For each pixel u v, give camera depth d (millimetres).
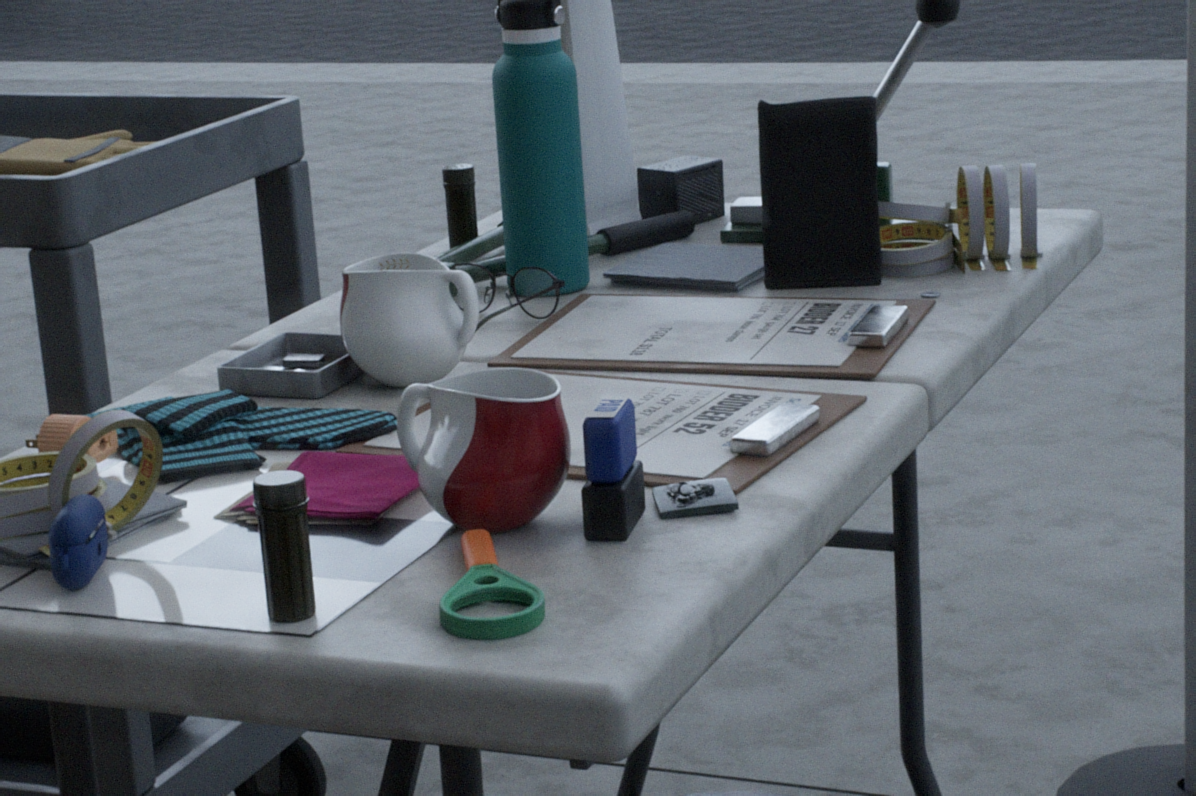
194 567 1548
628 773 2603
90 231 2355
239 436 1781
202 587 1512
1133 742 3009
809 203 2129
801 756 3024
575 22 2320
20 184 2326
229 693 1414
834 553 3709
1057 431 4224
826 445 1713
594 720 1326
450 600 1435
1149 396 4388
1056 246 2248
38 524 1590
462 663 1369
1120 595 3476
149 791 2504
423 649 1393
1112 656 3268
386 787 1691
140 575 1540
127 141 2601
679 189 2402
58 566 1495
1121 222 5729
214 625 1448
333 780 3043
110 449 1759
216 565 1549
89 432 1546
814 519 1608
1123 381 4488
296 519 1430
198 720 2814
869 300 2075
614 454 1534
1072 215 2363
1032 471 4025
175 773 2543
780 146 2118
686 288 2179
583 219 2183
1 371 5055
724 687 3244
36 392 4881
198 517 1643
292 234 2715
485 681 1351
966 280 2143
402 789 1686
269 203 2715
